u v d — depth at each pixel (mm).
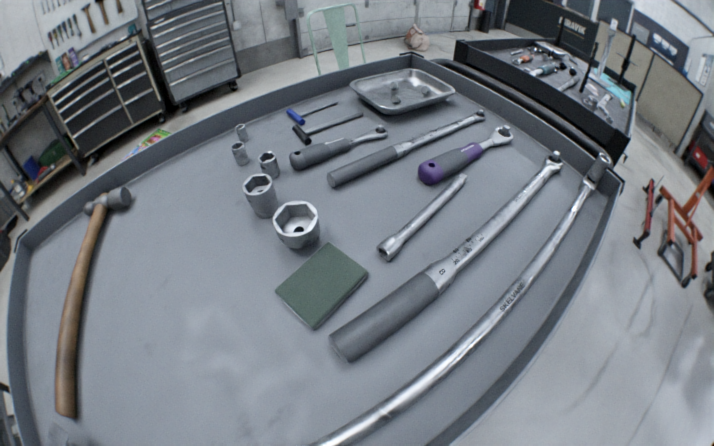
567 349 806
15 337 126
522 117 376
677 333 591
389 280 236
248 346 197
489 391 156
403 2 3083
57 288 211
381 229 273
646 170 1569
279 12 2439
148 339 192
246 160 346
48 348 153
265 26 2471
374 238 266
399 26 3349
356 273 229
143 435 127
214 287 233
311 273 230
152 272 241
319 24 2749
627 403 509
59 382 116
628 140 298
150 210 300
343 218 284
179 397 160
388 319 186
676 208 1050
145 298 220
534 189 279
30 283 205
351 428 141
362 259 251
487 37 3945
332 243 264
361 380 179
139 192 324
